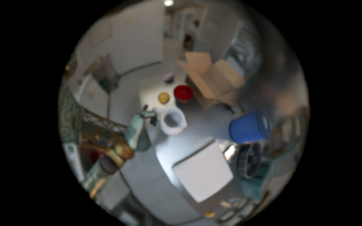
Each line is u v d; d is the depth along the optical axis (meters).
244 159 0.256
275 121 0.630
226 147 0.355
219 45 1.557
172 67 1.849
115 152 0.092
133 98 1.294
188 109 0.416
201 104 0.429
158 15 0.508
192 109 0.420
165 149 0.313
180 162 0.279
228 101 0.265
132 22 0.402
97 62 0.487
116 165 0.087
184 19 1.748
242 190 0.203
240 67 3.236
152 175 0.814
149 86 0.441
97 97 0.686
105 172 0.050
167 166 0.279
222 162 0.285
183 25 2.151
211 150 0.307
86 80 0.337
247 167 0.291
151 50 1.369
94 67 0.489
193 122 0.389
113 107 1.128
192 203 0.182
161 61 1.848
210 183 0.231
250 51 2.404
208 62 0.428
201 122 0.396
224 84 0.439
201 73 0.497
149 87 0.437
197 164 0.272
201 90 0.234
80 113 0.084
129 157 0.108
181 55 2.273
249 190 0.141
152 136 0.327
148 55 1.465
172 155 0.306
